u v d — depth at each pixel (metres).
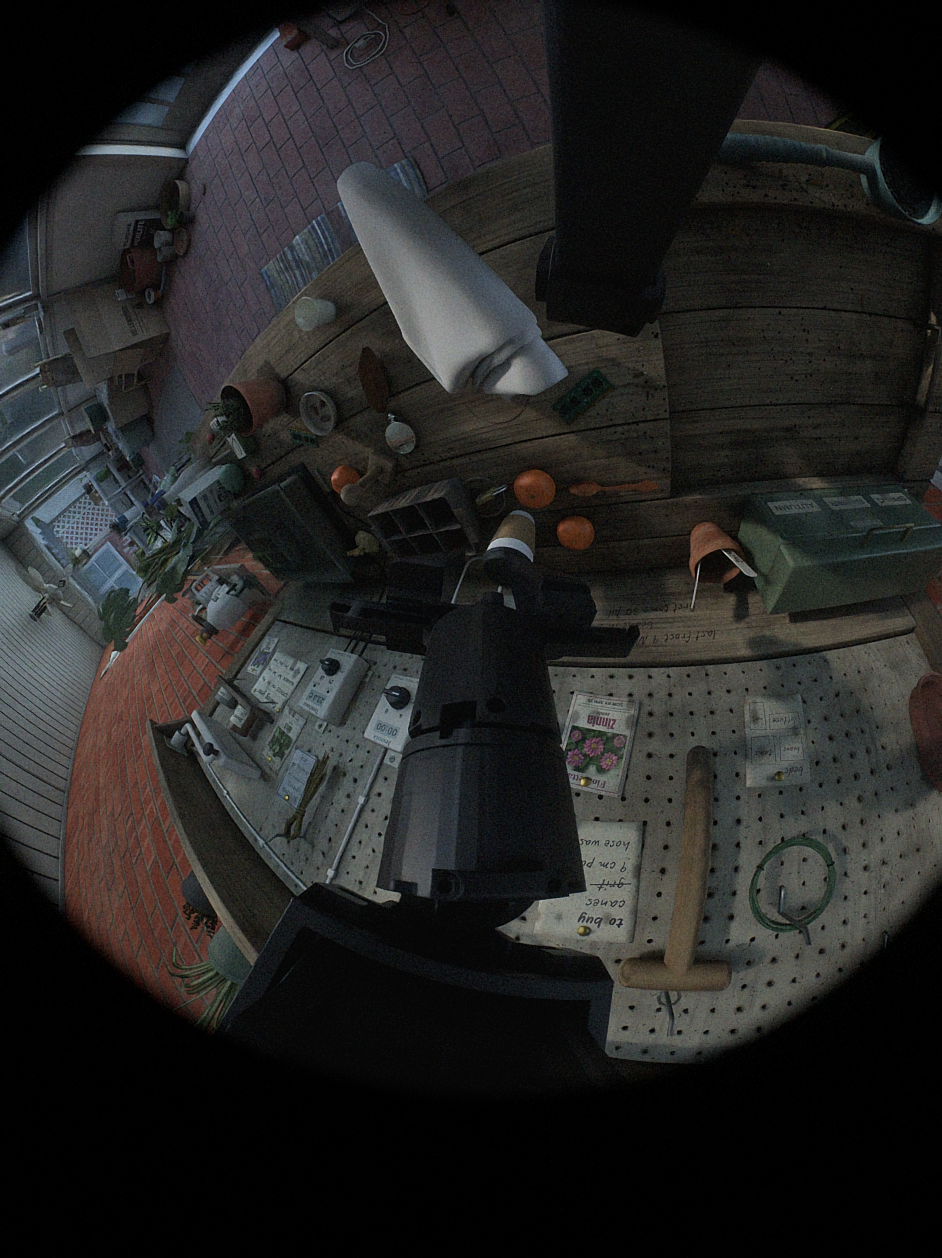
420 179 0.532
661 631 0.334
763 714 0.205
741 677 0.249
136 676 0.898
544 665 0.108
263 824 0.254
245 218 0.602
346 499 0.349
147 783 0.343
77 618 1.784
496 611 0.121
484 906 0.052
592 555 0.431
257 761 0.354
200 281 0.833
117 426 1.407
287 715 0.425
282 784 0.312
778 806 0.130
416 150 0.445
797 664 0.220
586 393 0.274
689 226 0.140
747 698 0.226
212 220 0.568
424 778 0.060
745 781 0.167
